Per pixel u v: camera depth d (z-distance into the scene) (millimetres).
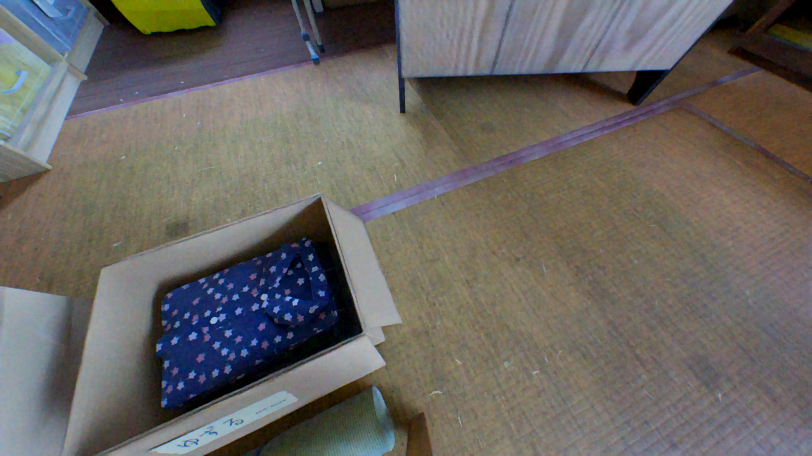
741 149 739
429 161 732
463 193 671
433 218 632
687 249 580
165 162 746
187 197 677
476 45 663
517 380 456
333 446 343
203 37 1139
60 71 878
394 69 983
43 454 275
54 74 859
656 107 844
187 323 347
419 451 276
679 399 437
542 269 560
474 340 490
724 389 444
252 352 330
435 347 484
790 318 501
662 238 595
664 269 556
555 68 725
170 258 366
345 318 385
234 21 1218
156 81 962
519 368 465
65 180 713
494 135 784
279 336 339
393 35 1125
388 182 693
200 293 371
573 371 461
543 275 553
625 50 686
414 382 456
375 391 403
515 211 639
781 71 918
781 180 678
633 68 733
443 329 501
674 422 422
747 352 472
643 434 414
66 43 934
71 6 1008
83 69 1001
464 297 532
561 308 518
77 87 945
